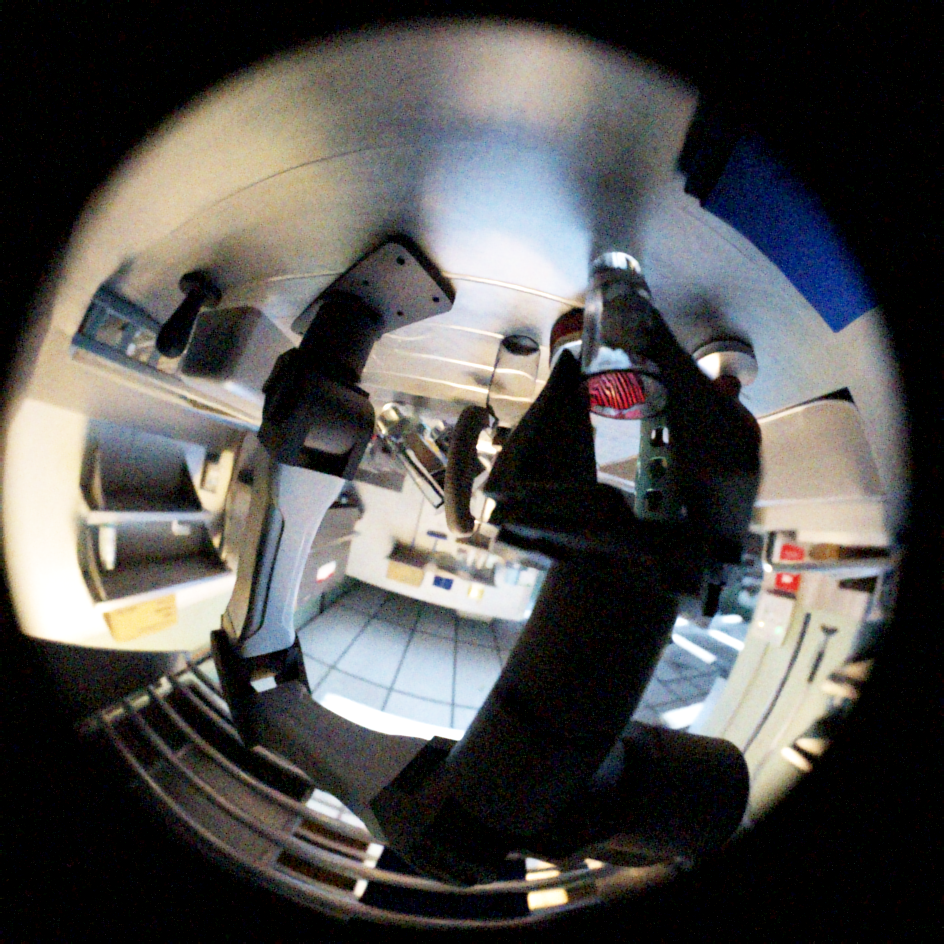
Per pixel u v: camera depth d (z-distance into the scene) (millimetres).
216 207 60
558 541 70
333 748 88
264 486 134
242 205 67
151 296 126
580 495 63
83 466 280
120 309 111
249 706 114
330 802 523
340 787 65
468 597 2565
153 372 212
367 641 2356
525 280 127
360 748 91
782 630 485
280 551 148
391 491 2891
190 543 880
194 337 186
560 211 73
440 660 2364
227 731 155
